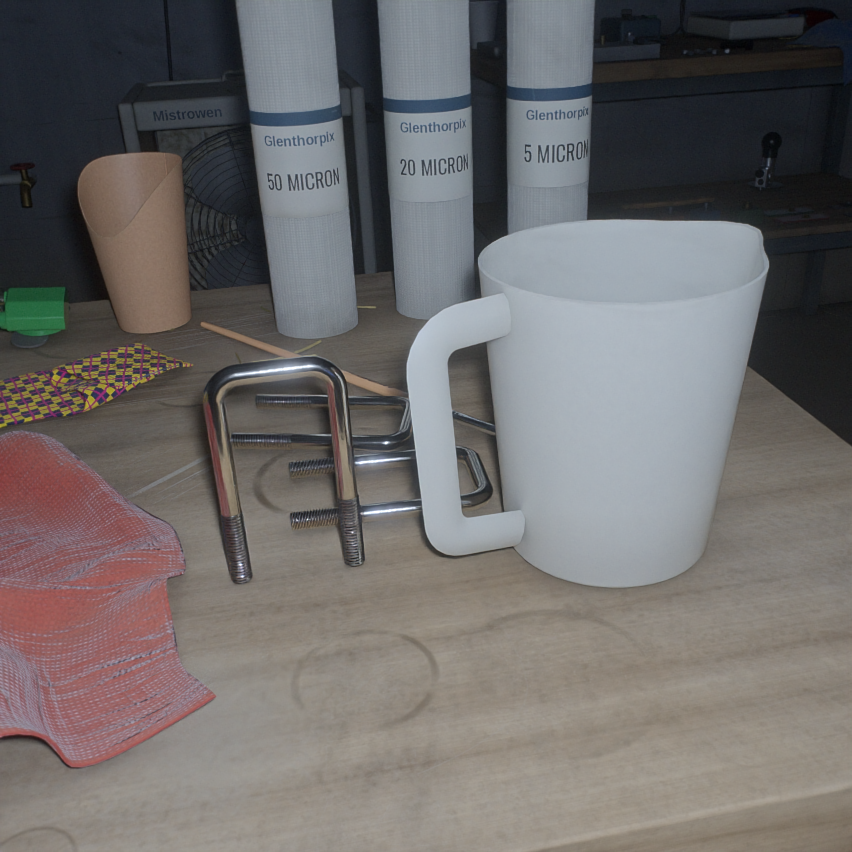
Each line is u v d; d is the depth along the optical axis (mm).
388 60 634
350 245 676
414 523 454
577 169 690
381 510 451
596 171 2731
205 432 553
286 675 362
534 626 381
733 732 326
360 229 2160
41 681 358
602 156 2714
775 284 3013
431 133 643
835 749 317
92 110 2404
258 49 596
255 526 458
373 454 498
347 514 412
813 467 486
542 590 403
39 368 654
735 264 417
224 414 384
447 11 612
